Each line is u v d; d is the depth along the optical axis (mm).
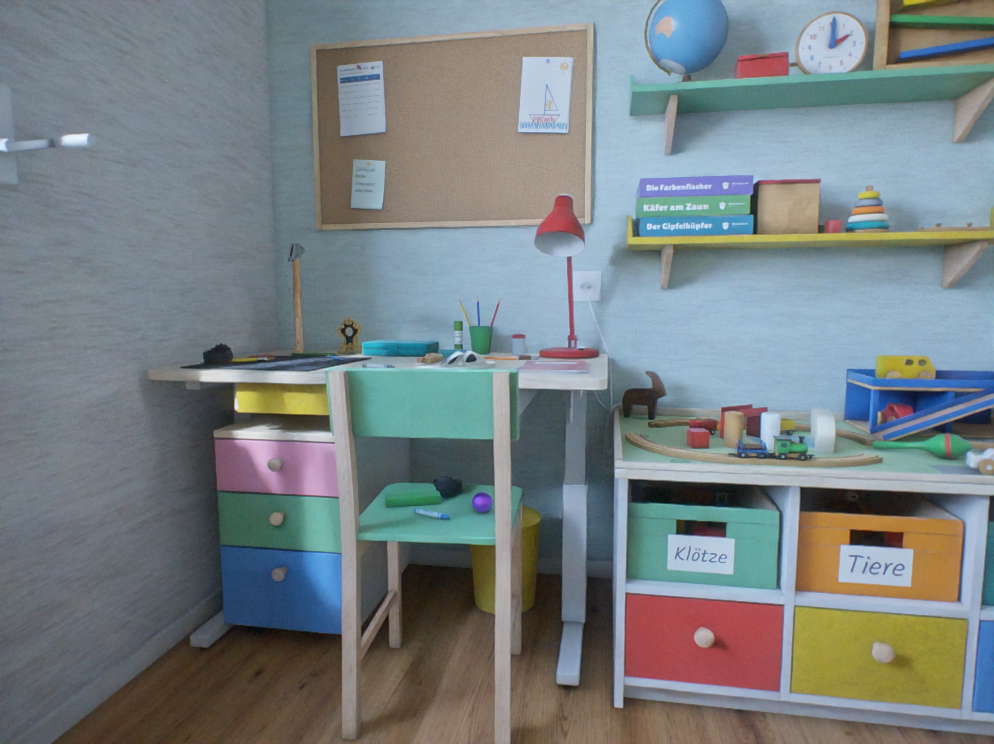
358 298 1975
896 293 1706
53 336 1209
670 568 1286
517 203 1845
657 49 1607
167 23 1504
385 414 1156
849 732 1232
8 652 1128
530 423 1922
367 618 1680
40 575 1190
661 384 1731
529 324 1890
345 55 1887
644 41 1749
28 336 1157
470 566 1991
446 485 1417
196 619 1627
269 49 1938
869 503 1584
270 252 1978
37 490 1180
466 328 1925
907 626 1193
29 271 1156
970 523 1175
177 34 1539
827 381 1761
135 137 1409
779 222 1579
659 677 1288
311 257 1987
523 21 1799
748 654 1251
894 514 1445
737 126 1731
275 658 1492
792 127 1707
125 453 1395
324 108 1916
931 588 1202
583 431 1524
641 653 1289
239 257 1813
